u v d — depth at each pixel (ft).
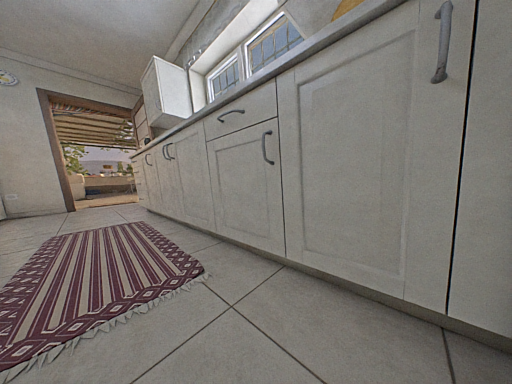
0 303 1.628
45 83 6.716
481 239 0.872
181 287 1.769
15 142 6.258
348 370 0.964
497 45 0.752
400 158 1.058
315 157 1.414
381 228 1.174
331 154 1.322
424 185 0.985
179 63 6.376
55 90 6.912
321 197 1.434
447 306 1.016
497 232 0.833
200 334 1.231
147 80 6.031
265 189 1.894
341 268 1.410
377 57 1.050
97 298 1.641
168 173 3.867
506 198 0.800
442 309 1.018
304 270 1.947
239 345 1.137
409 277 1.104
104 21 5.077
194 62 5.676
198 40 5.326
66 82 7.123
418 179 0.999
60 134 16.883
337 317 1.325
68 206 7.290
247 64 4.964
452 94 0.861
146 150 4.772
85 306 1.537
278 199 1.756
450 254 0.958
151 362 1.054
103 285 1.846
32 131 6.531
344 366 0.985
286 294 1.610
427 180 0.974
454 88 0.854
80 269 2.219
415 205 1.027
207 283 1.838
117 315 1.417
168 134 3.326
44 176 6.790
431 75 0.899
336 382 0.911
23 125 6.373
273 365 1.007
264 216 1.963
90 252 2.770
